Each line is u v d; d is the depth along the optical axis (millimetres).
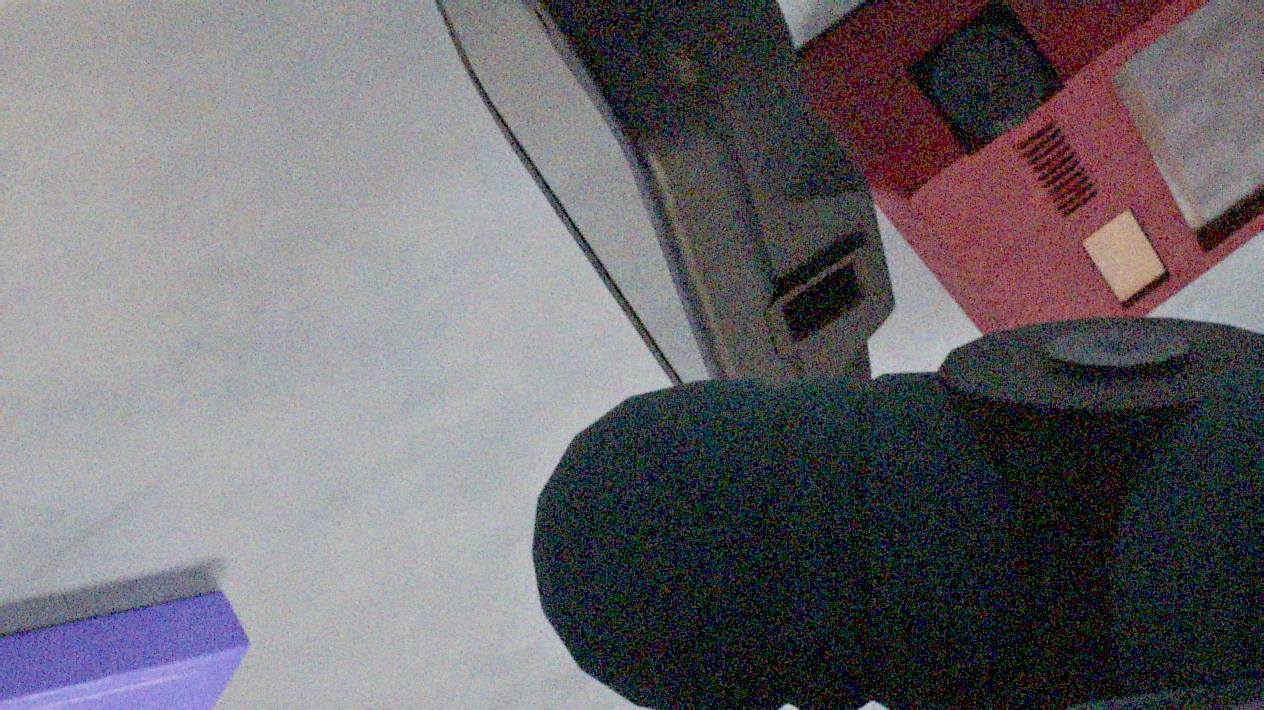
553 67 264
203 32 319
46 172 325
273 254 362
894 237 448
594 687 532
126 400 372
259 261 362
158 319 361
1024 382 118
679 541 117
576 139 281
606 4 243
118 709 416
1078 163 398
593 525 119
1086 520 115
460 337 403
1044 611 117
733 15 244
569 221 337
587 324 419
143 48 316
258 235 357
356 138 351
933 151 378
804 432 118
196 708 429
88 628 411
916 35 381
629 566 118
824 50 385
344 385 397
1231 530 109
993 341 124
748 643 118
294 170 350
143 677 412
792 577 117
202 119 332
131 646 412
